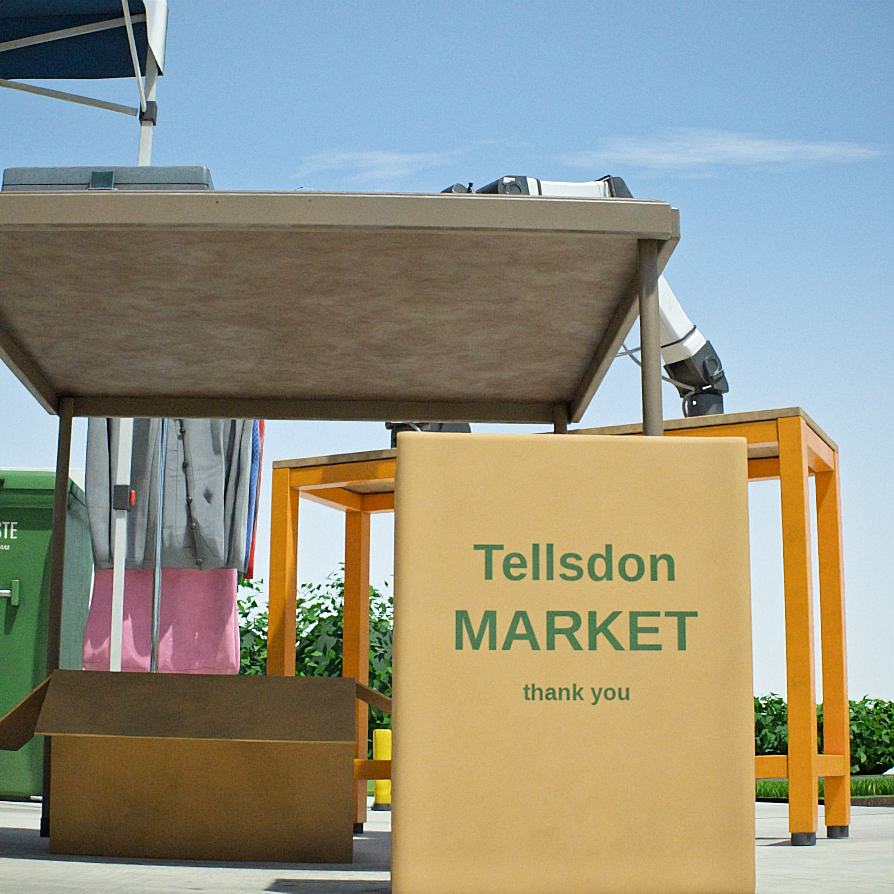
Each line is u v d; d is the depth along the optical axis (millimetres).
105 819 1766
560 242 1667
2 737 1878
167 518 4196
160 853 1761
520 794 1208
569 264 1738
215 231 1638
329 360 2145
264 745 1801
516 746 1216
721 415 2310
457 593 1244
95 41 4044
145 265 1746
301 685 1801
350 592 2855
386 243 1675
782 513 2233
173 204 1541
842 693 2394
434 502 1260
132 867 1576
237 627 4241
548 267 1749
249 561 4597
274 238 1660
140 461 4247
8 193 1543
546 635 1238
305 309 1913
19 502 4350
